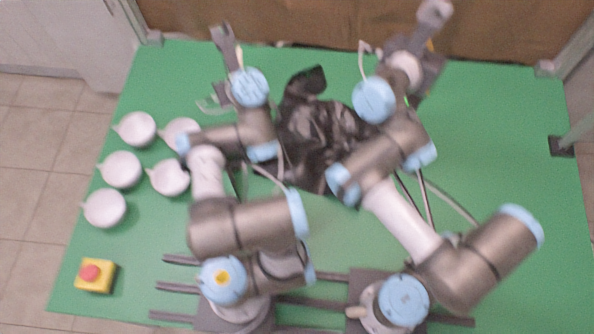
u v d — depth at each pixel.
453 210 1.083
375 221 1.075
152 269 1.033
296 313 0.984
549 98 1.221
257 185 1.123
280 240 0.620
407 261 0.825
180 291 0.991
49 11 1.537
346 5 1.151
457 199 1.096
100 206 1.083
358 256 1.037
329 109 1.186
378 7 1.149
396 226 0.615
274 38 1.314
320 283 1.012
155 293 1.009
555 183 1.109
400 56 0.727
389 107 0.635
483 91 1.236
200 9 1.223
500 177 1.119
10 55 2.015
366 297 0.926
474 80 1.253
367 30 1.230
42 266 1.760
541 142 1.161
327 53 1.306
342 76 1.268
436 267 0.582
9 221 1.846
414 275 0.802
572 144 1.144
